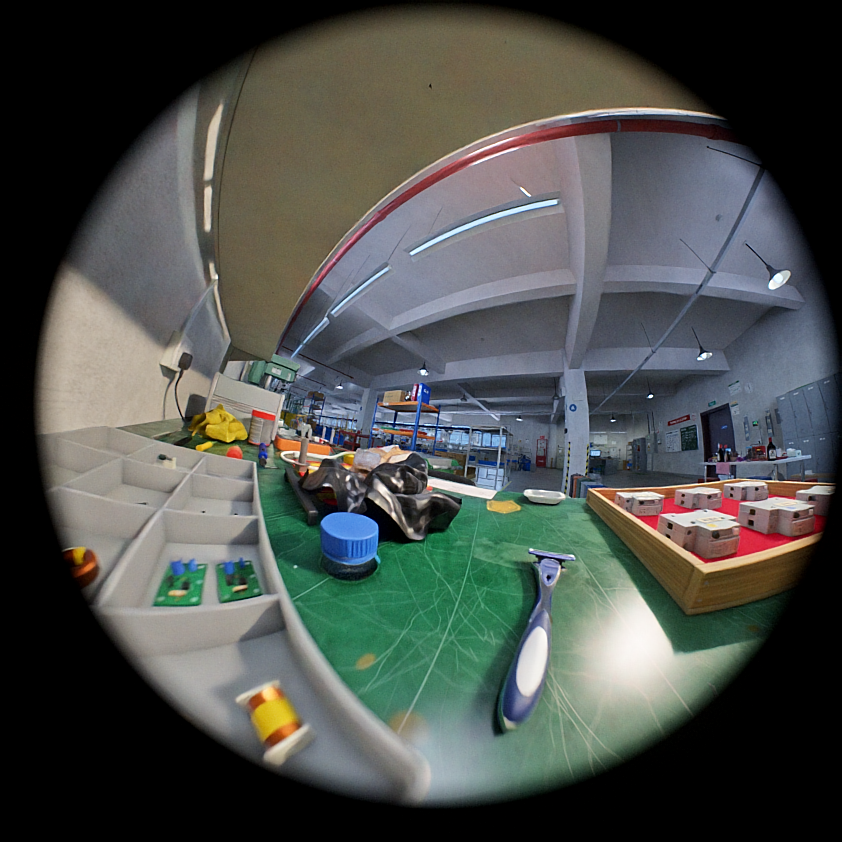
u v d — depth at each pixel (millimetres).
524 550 127
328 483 148
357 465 339
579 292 1665
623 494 179
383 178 88
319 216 119
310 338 2481
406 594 69
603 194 432
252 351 537
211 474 92
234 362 716
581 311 1866
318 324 2117
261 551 54
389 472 186
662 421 3803
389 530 155
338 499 151
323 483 146
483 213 700
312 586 53
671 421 3221
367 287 1470
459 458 4449
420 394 2462
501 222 734
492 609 58
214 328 284
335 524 87
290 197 79
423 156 66
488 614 55
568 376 3502
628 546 81
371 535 88
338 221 134
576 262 1387
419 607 60
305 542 90
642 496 143
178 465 57
